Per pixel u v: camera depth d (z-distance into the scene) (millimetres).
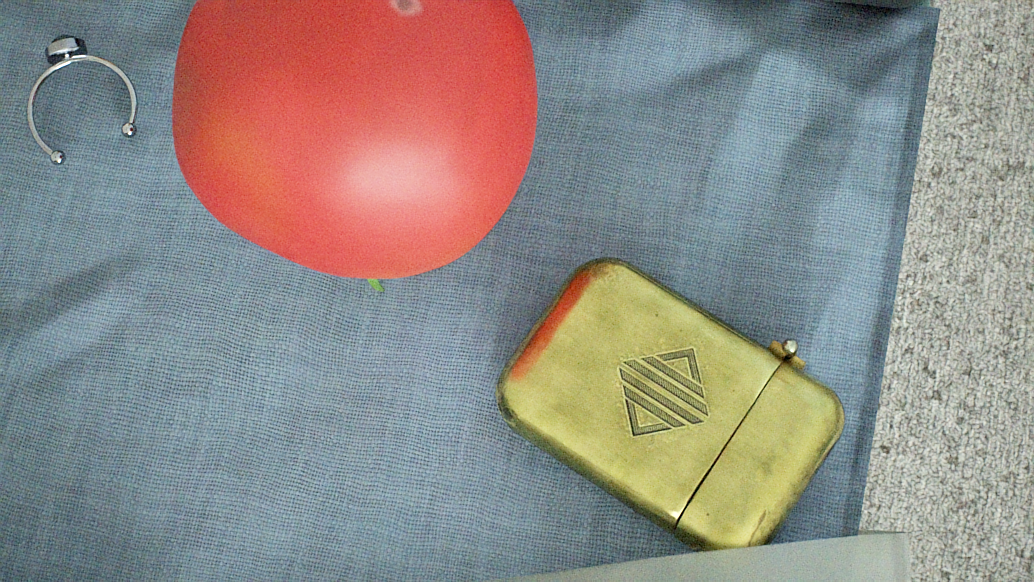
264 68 325
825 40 390
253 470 372
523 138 345
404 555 364
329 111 323
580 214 383
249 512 369
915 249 1160
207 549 368
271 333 380
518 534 364
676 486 351
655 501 352
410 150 325
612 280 364
